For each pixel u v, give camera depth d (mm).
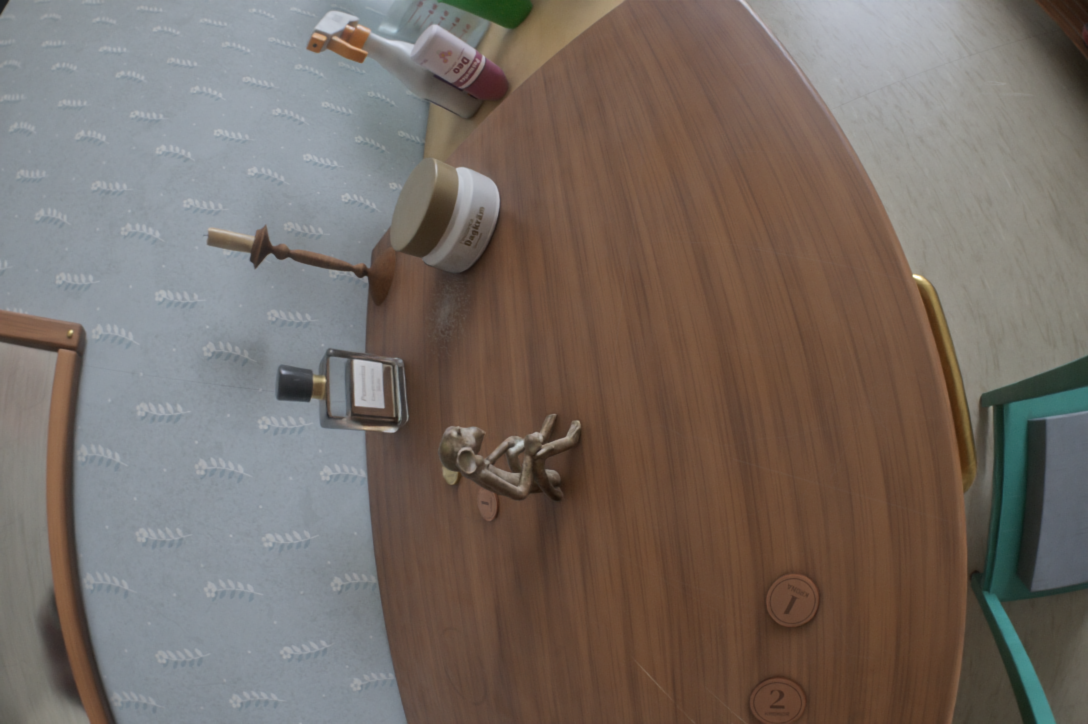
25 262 110
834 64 786
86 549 138
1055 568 248
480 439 153
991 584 385
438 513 263
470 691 225
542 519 195
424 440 284
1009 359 501
